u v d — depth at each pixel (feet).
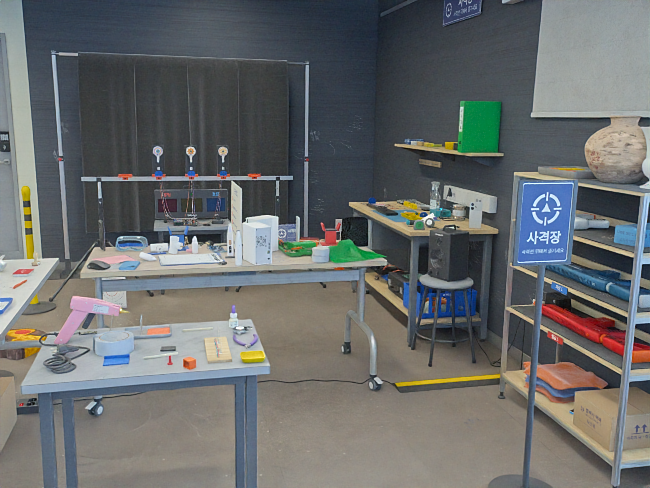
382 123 20.467
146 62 18.470
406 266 18.753
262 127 19.617
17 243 19.674
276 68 19.349
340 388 11.399
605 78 9.972
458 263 12.432
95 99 18.320
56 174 19.210
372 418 10.287
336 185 21.291
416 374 12.076
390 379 11.825
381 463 8.964
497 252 13.500
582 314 10.402
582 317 10.243
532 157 12.106
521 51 12.387
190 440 9.523
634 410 8.612
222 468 8.783
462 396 11.159
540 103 11.691
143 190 19.062
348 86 20.760
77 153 19.235
